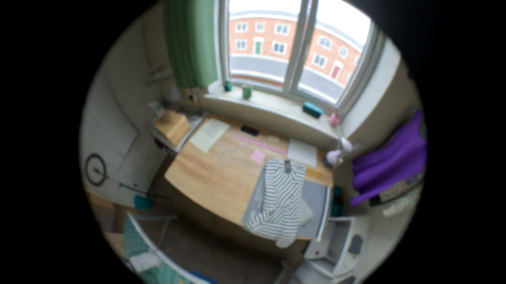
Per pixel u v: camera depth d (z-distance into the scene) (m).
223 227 0.920
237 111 0.798
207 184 0.529
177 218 0.848
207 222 0.927
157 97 0.845
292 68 0.522
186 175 0.540
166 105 0.986
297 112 0.650
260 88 0.758
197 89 0.713
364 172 0.420
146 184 0.935
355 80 0.338
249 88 0.618
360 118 0.399
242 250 0.761
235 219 0.437
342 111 0.581
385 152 0.241
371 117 0.311
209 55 0.375
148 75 0.532
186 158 0.604
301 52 0.404
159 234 0.615
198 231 0.833
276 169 0.589
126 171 0.554
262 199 0.508
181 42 0.224
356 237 0.268
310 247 0.668
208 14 0.140
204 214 0.980
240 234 0.890
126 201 0.456
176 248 0.581
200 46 0.280
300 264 0.568
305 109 0.637
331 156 0.561
